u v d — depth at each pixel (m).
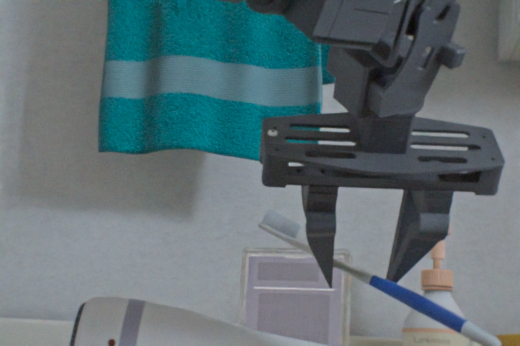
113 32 1.124
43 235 1.180
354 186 0.653
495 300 1.119
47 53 1.225
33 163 1.198
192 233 1.164
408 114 0.620
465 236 1.136
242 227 1.161
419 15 0.569
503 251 1.129
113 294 1.158
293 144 0.644
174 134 1.087
